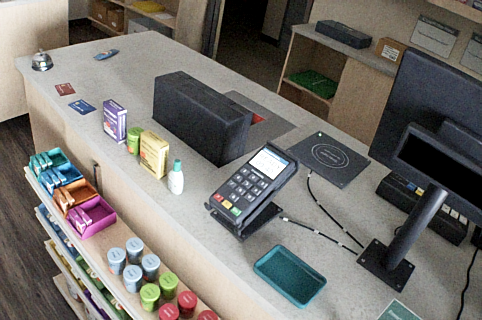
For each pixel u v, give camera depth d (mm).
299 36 2403
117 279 803
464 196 508
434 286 711
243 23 5332
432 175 536
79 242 861
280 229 780
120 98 1103
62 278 1398
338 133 1172
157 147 785
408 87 596
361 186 960
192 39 3335
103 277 802
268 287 653
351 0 2314
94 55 1338
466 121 544
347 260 738
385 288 690
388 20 2194
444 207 870
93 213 943
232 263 684
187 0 3015
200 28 3330
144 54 1416
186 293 744
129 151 885
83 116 988
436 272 745
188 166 896
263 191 702
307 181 925
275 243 745
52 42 2200
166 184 829
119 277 808
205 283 796
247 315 726
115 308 912
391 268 717
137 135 856
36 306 1376
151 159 821
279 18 4461
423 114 602
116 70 1259
